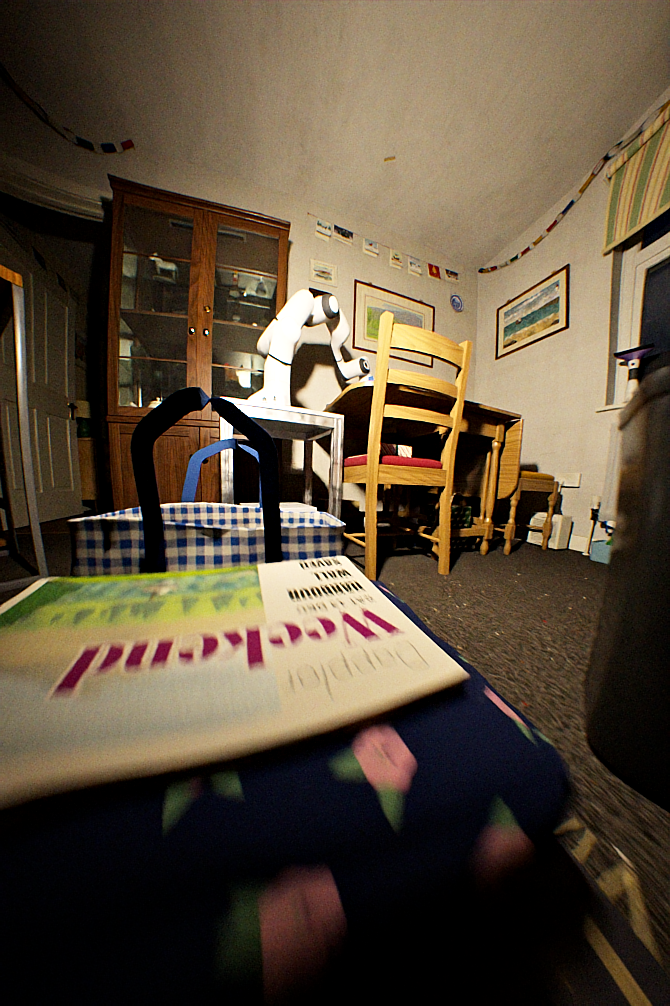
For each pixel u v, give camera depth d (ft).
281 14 2.657
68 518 6.227
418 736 0.330
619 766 0.763
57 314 5.432
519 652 1.642
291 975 0.168
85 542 0.933
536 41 2.775
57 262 5.705
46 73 3.142
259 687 0.366
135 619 0.496
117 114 3.360
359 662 0.429
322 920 0.182
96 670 0.355
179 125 3.448
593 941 0.264
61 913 0.165
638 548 0.781
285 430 4.005
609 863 0.581
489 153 3.642
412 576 3.151
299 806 0.244
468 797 0.258
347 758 0.299
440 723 0.350
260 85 3.069
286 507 3.346
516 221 4.760
